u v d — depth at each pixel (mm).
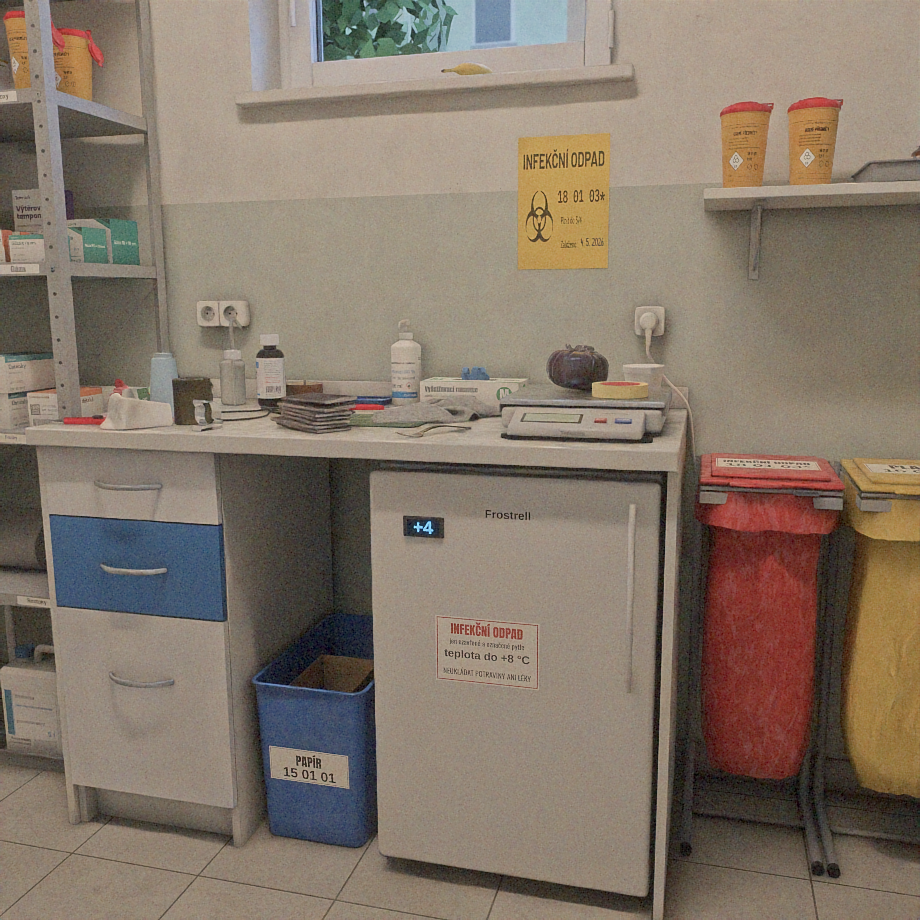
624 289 2092
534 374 2180
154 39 2293
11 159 2460
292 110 2229
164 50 2291
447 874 1852
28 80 1982
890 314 1954
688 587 2168
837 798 2121
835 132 1788
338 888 1810
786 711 1812
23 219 2286
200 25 2255
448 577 1703
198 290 2378
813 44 1906
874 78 1887
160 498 1831
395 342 2259
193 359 2416
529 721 1708
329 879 1838
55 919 1726
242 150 2281
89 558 1901
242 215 2310
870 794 2128
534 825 1742
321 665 2151
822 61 1907
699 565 2088
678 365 2088
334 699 1877
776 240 1989
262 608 2000
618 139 2040
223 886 1819
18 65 1976
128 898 1785
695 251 2037
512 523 1652
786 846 1937
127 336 2457
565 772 1706
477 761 1751
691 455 2115
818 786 2097
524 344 2174
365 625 2317
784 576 1775
